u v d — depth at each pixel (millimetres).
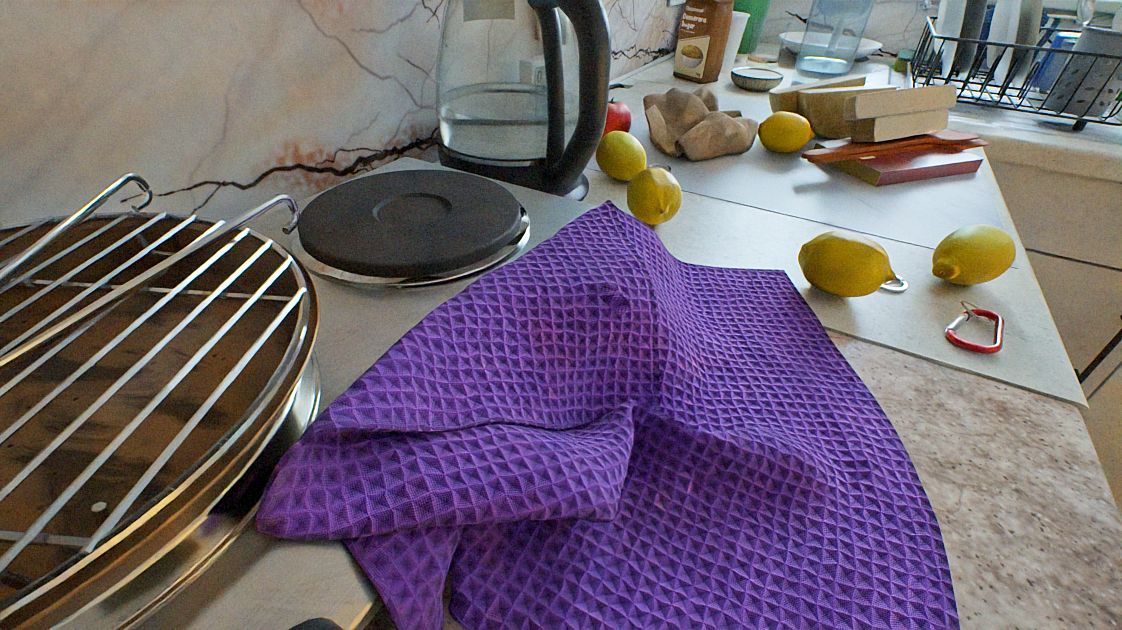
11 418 194
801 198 582
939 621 222
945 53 975
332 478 191
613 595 222
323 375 250
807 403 323
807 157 613
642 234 403
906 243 504
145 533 136
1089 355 933
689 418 308
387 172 422
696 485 269
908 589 232
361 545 191
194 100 367
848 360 362
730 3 957
